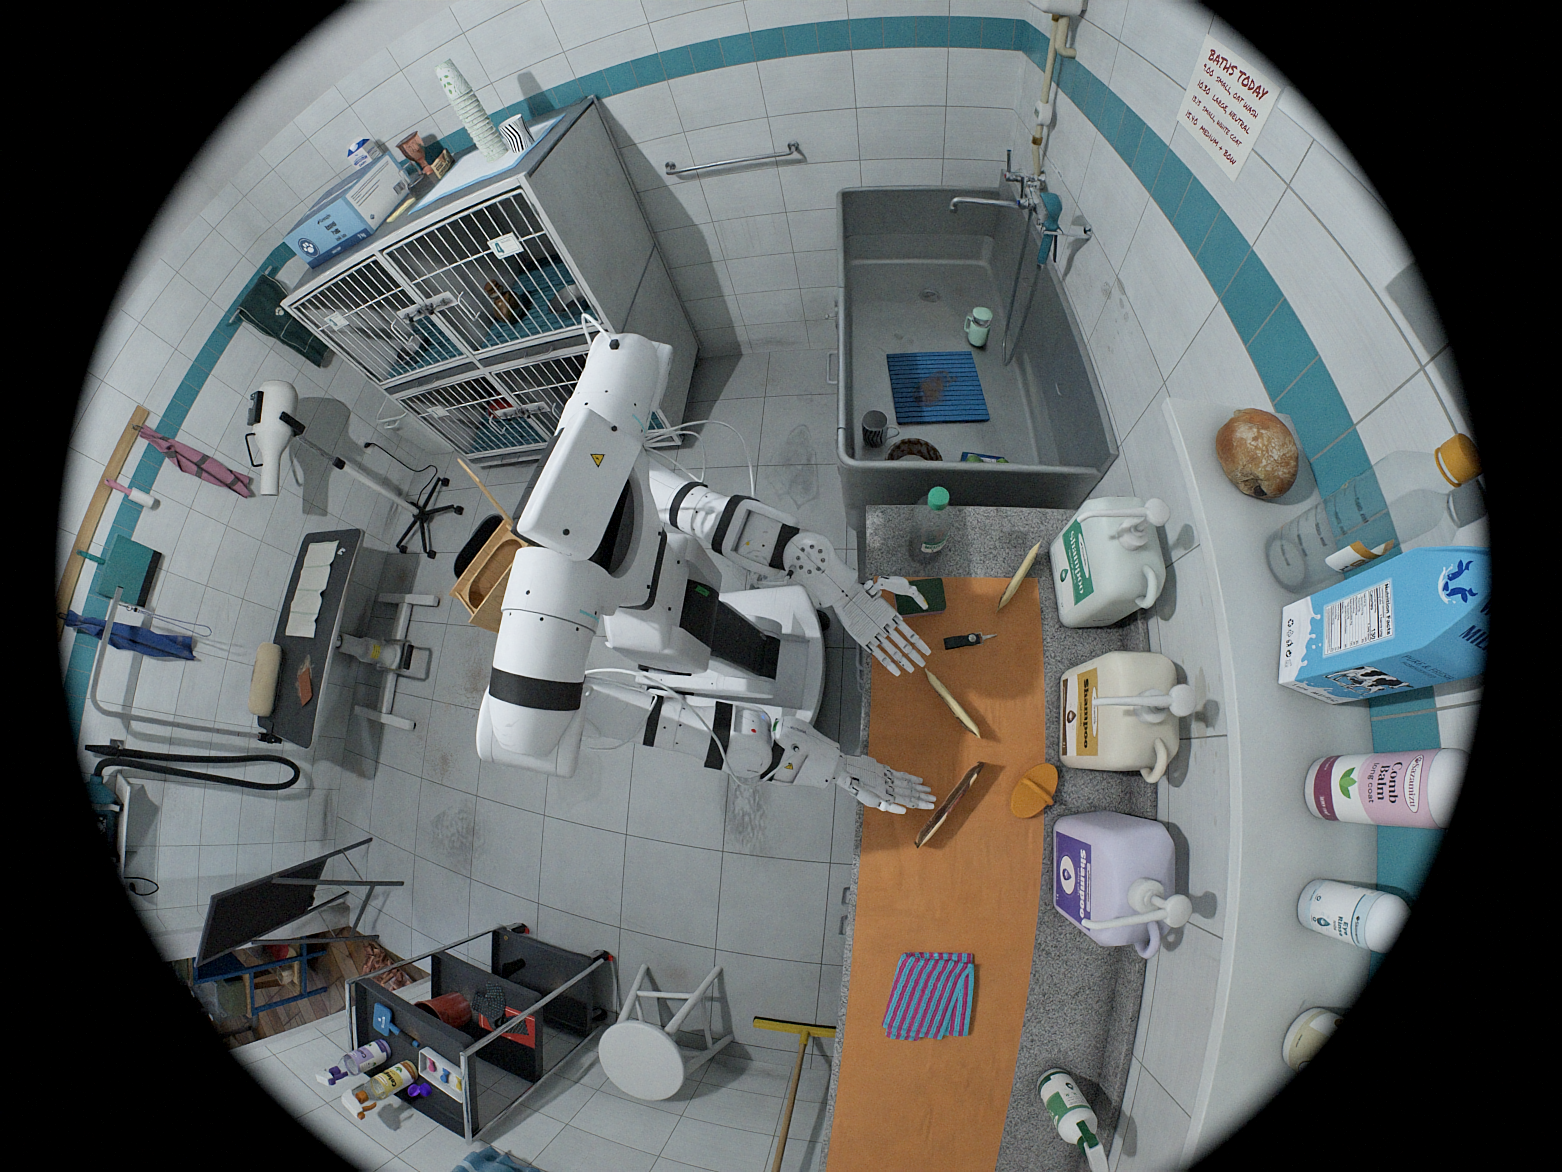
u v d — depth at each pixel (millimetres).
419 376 1653
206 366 1253
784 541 718
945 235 1562
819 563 712
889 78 1053
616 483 421
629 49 983
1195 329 555
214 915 930
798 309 2089
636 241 1564
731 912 1571
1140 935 482
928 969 682
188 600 1283
